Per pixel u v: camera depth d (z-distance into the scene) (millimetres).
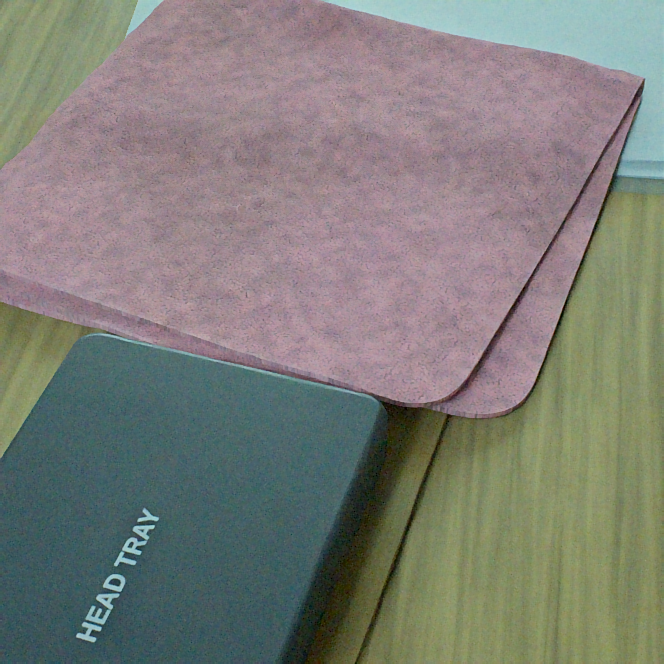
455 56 550
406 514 406
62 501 386
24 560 373
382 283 467
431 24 580
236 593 364
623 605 386
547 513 408
